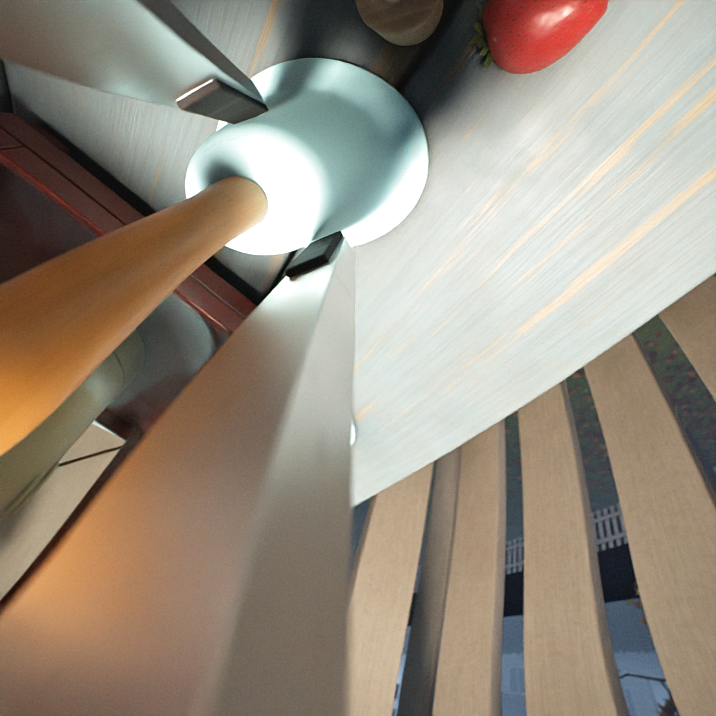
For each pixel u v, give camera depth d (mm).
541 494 513
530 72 93
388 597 505
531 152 119
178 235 62
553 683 326
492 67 103
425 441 241
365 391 219
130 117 132
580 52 95
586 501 453
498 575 489
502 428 710
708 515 308
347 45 105
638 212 124
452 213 141
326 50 107
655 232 127
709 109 98
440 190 136
